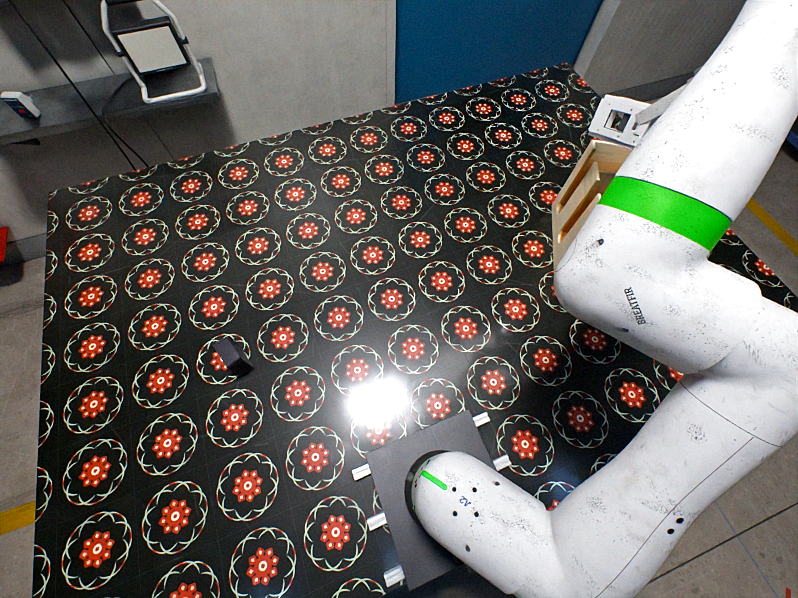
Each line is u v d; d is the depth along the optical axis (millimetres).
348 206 1101
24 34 1145
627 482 448
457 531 507
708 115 341
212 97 1281
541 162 1198
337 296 964
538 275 1003
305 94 1635
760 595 1304
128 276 981
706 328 360
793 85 322
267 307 946
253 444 798
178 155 1673
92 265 994
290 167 1169
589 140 1248
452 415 832
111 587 682
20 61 1197
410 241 1047
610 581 446
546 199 1126
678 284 366
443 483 524
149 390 846
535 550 489
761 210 2109
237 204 1098
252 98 1567
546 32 1928
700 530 1390
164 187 1123
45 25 1144
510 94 1353
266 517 737
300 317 935
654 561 434
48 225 1051
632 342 411
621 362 895
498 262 1020
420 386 861
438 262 1017
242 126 1661
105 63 1282
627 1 1804
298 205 1100
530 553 488
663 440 425
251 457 786
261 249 1026
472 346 907
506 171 1177
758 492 1452
